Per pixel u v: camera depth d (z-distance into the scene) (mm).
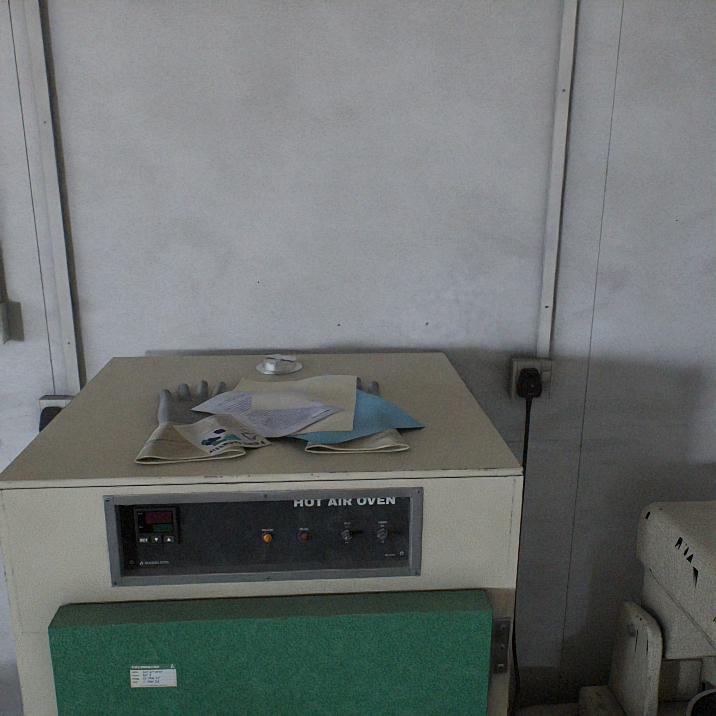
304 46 1436
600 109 1507
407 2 1427
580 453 1719
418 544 998
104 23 1400
